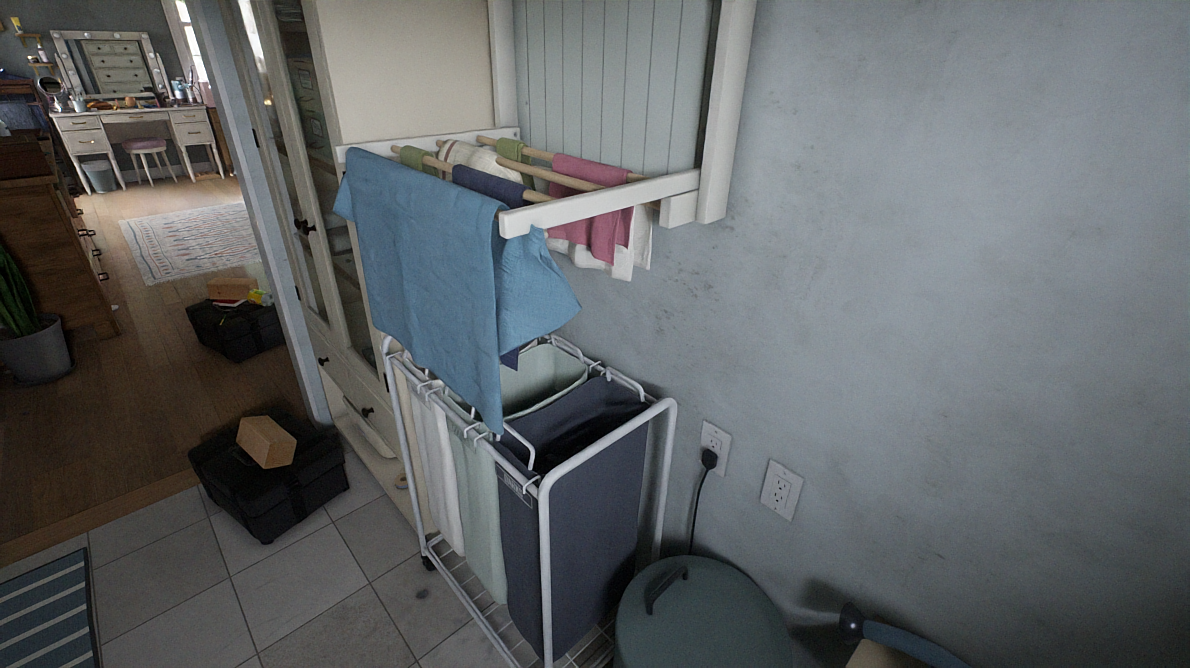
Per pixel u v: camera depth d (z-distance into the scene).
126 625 1.455
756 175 0.857
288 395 2.388
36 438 2.105
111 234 4.185
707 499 1.194
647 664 0.930
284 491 1.675
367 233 0.992
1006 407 0.697
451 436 1.150
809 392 0.911
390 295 1.012
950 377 0.736
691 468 1.201
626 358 1.250
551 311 0.713
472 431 0.998
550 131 1.178
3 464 1.977
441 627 1.469
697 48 0.850
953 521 0.796
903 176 0.701
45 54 4.846
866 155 0.726
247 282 2.717
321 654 1.399
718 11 0.805
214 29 1.492
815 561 1.019
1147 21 0.506
